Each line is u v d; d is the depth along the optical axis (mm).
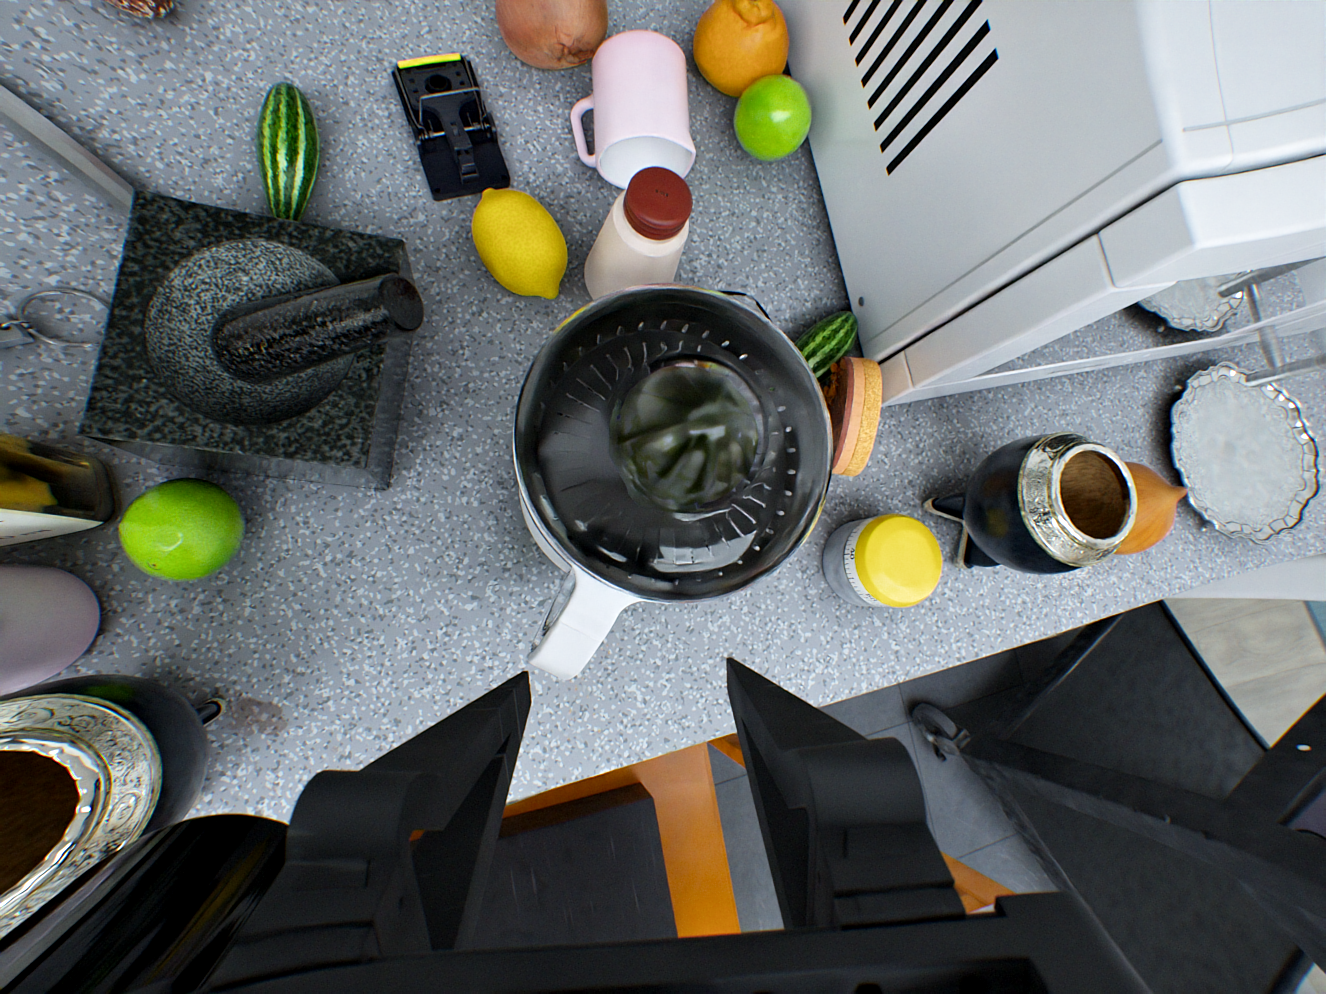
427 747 148
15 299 403
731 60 495
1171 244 286
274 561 414
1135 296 338
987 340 399
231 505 378
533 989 95
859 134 475
